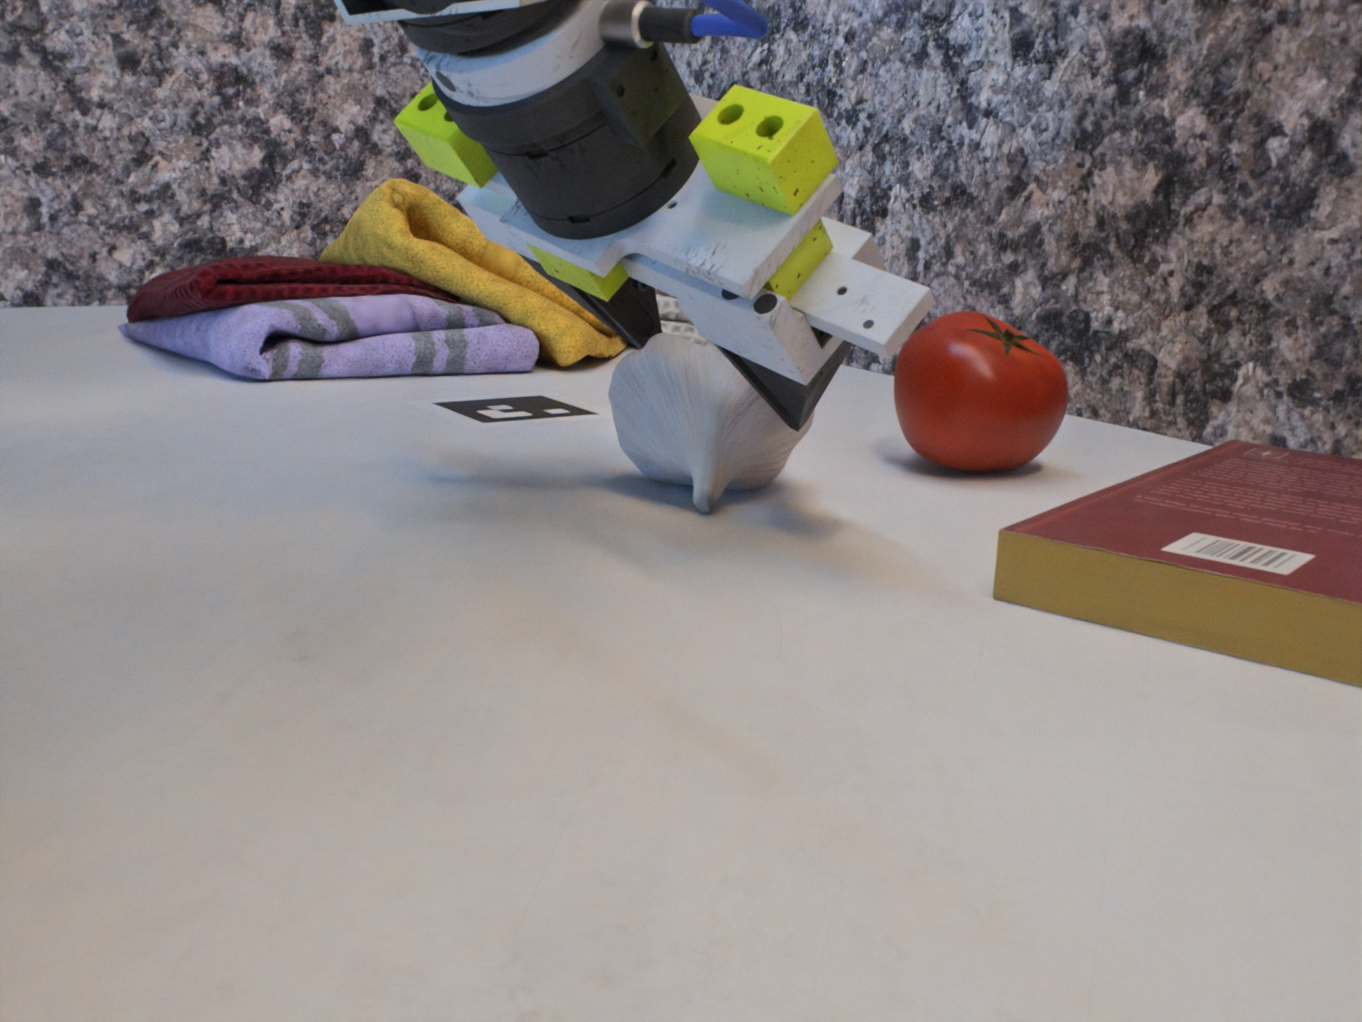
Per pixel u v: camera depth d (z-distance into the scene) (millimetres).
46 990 178
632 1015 177
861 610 345
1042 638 328
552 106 341
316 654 303
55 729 259
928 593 361
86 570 358
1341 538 354
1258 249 552
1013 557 352
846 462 524
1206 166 570
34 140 939
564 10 334
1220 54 559
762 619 336
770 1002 181
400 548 388
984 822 233
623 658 306
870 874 215
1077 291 637
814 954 192
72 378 663
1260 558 332
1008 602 355
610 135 355
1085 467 529
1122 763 259
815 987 184
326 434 547
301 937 192
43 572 356
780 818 232
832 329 361
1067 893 211
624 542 402
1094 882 214
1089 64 618
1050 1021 178
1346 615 302
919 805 239
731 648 315
